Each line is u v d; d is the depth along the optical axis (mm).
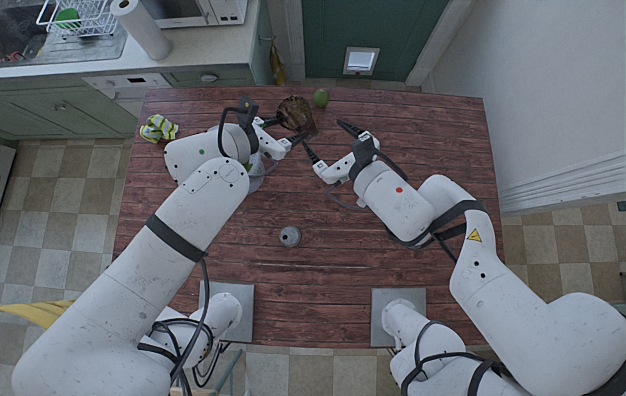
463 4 1201
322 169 468
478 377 352
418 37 1484
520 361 220
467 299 290
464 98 948
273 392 1466
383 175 393
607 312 215
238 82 1126
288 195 862
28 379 170
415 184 868
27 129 1594
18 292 1594
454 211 353
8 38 1120
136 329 233
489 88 1141
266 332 762
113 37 1002
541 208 847
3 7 1063
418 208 345
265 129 917
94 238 1688
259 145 460
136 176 880
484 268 289
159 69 971
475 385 344
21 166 1824
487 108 1163
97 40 1000
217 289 780
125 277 240
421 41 1515
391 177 389
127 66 958
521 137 946
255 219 844
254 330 763
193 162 351
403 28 1435
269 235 832
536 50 851
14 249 1667
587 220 1697
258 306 780
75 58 973
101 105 1303
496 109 1096
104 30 1013
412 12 1316
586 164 661
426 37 1478
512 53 975
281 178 875
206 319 561
